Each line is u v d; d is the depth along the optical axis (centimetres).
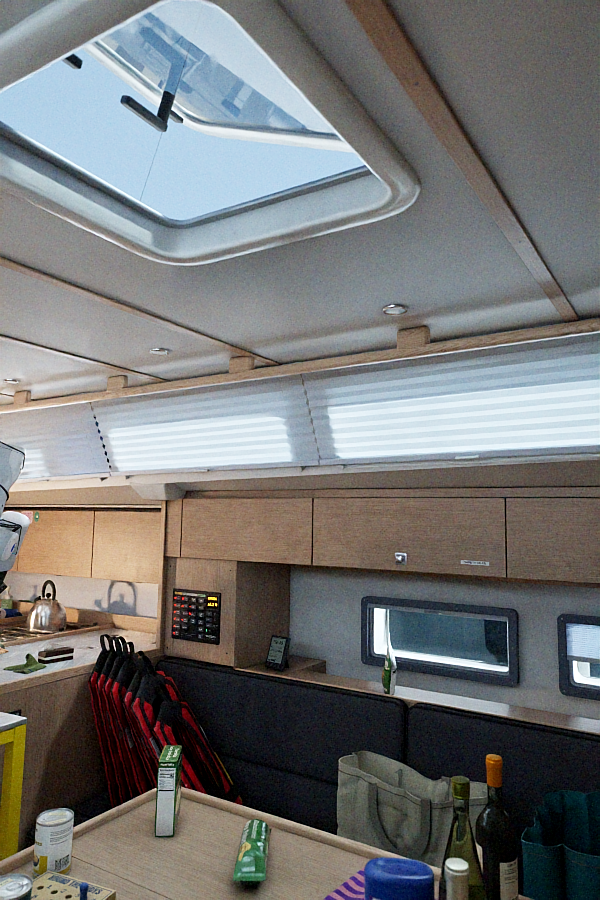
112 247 123.6
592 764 177.3
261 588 269.6
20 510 365.1
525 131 85.0
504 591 239.1
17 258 130.0
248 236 116.8
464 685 243.7
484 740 192.9
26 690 217.5
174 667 260.3
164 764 154.6
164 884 133.9
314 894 131.2
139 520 314.8
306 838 153.7
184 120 125.0
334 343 187.8
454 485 209.9
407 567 215.9
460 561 206.6
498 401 178.1
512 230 112.0
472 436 185.1
